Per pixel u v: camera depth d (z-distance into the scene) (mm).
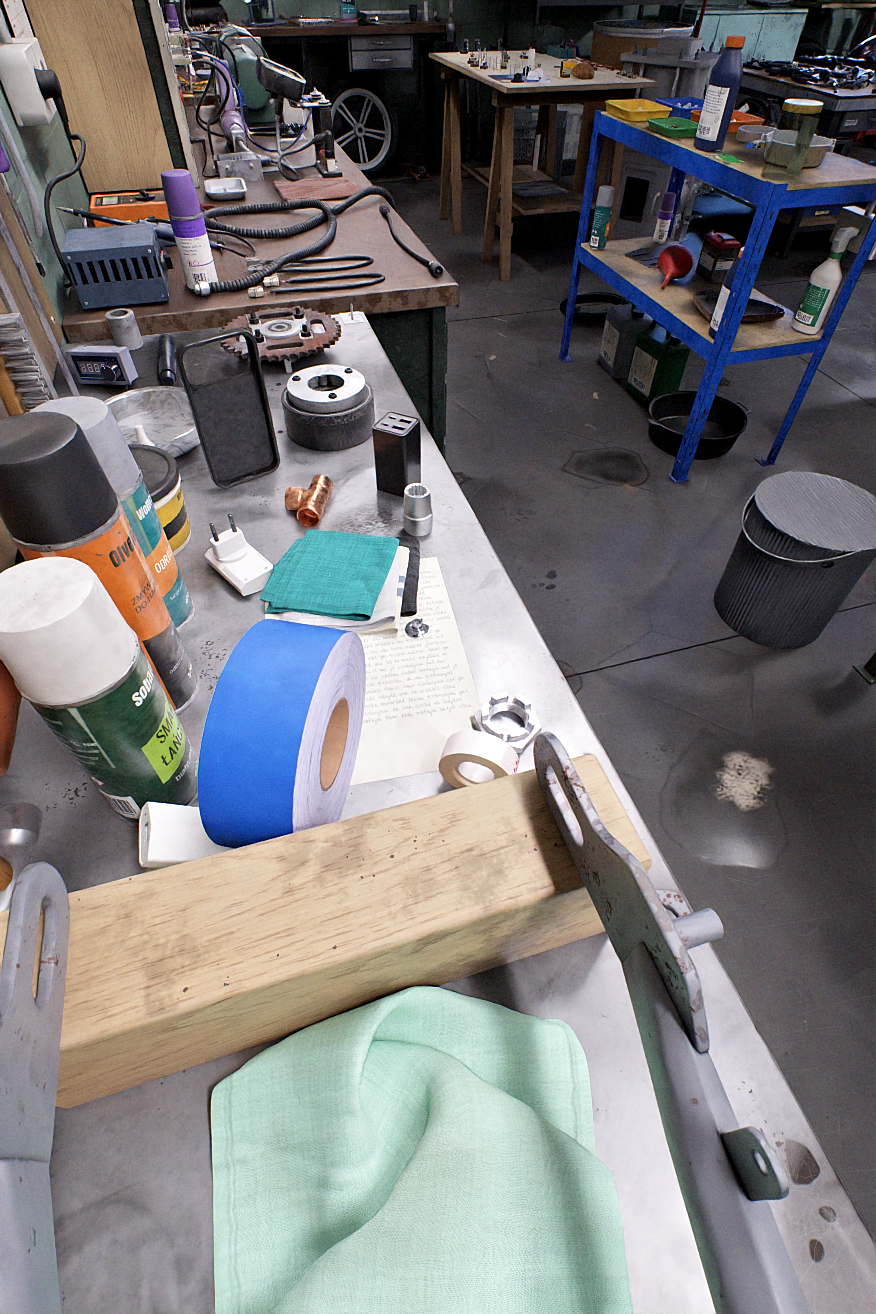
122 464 450
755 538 1567
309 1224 302
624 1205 311
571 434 2406
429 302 1104
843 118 3234
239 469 710
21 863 379
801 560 1474
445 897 309
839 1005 1131
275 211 1356
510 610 583
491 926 317
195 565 621
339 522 668
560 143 4182
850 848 1325
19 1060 235
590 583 1857
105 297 990
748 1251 200
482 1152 301
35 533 358
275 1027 335
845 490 1587
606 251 2438
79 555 375
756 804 1390
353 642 407
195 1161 321
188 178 951
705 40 4618
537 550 1954
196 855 392
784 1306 191
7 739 383
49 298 954
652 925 247
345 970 300
